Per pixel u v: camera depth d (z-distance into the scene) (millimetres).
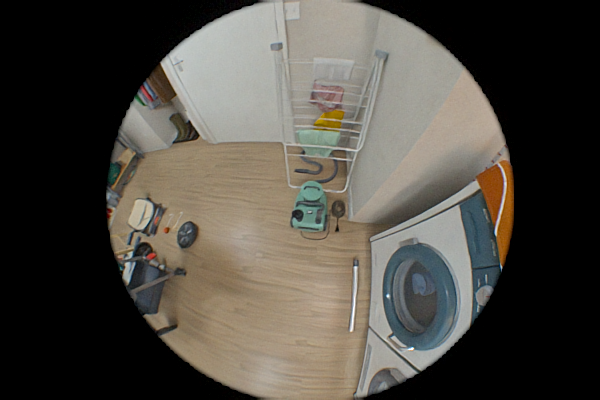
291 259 894
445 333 187
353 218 957
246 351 580
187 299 702
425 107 259
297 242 949
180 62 544
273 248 926
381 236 773
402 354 310
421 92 262
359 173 877
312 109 1038
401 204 671
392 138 455
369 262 881
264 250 917
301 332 672
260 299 764
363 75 723
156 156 1441
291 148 1377
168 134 1435
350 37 507
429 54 181
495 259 141
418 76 255
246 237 956
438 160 349
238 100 969
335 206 1072
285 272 853
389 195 603
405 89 334
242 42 540
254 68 727
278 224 1007
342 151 1364
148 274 601
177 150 1453
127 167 1265
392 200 644
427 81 226
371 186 653
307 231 892
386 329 487
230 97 936
